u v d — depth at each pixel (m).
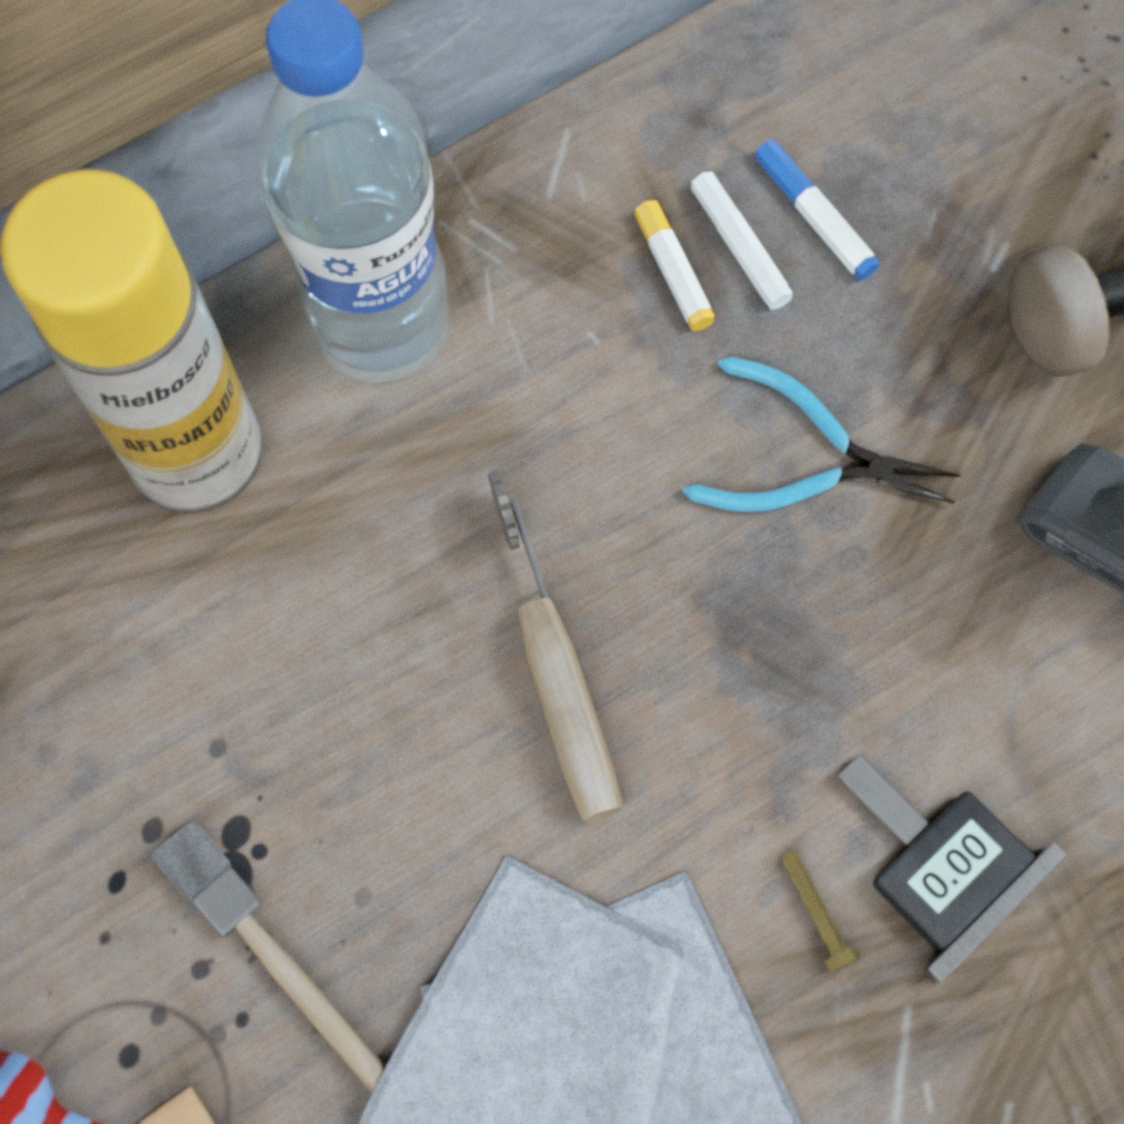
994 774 0.779
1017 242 0.868
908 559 0.813
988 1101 0.732
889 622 0.802
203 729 0.787
